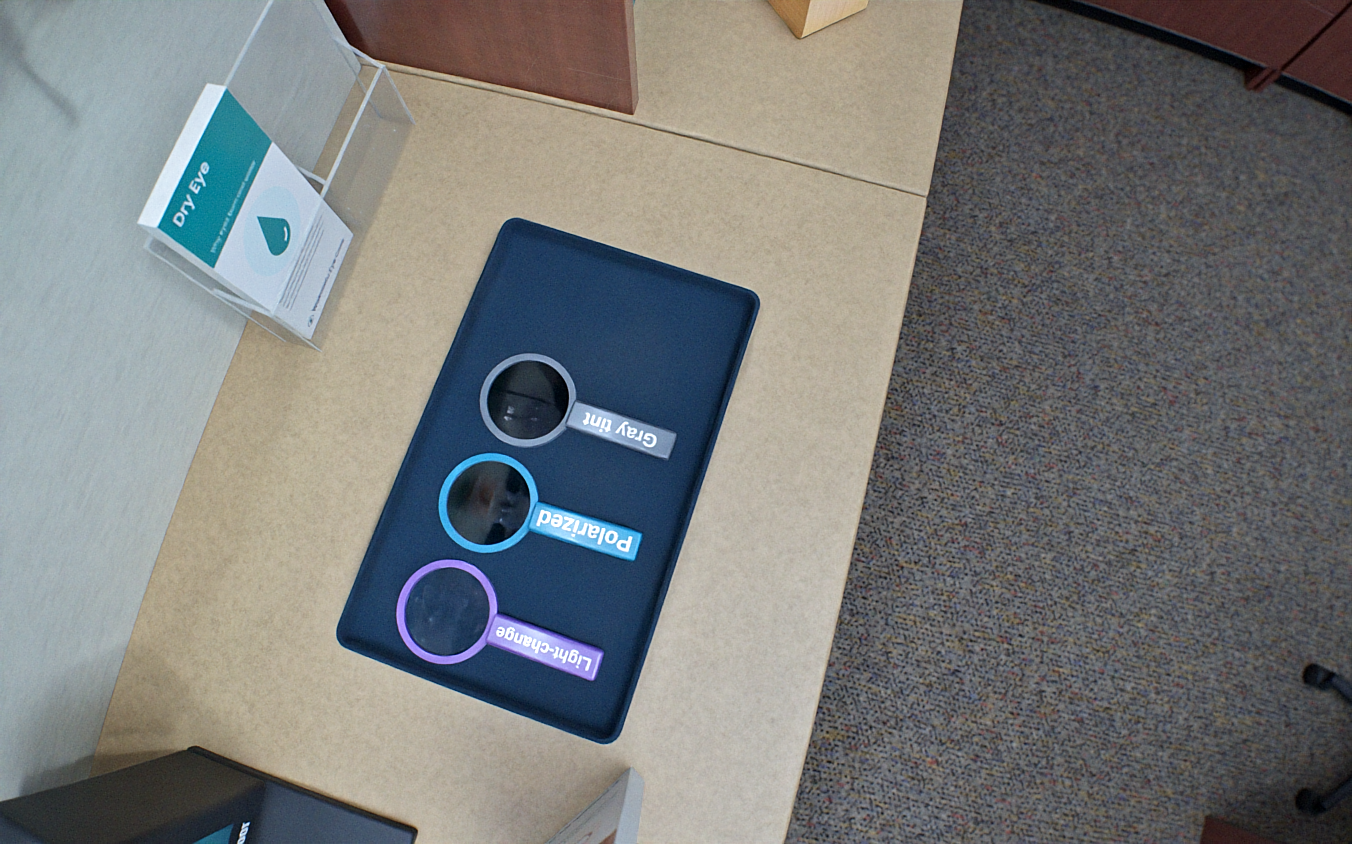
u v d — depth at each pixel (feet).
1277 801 4.330
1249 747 4.417
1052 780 4.389
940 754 4.430
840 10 2.004
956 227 5.231
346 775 1.612
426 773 1.616
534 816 1.598
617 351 1.829
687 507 1.731
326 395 1.813
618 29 1.675
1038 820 4.335
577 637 1.674
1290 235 5.262
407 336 1.849
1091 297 5.119
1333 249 5.243
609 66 1.815
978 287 5.127
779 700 1.658
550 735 1.638
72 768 1.529
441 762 1.622
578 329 1.842
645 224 1.922
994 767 4.411
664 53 2.043
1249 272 5.183
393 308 1.866
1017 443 4.876
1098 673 4.538
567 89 1.953
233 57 1.525
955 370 4.988
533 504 1.726
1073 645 4.578
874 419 1.807
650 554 1.717
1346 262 5.220
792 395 1.820
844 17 2.048
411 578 1.686
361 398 1.812
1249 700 4.487
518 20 1.729
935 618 4.618
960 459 4.849
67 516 1.397
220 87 1.290
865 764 4.418
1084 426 4.905
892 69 2.037
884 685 4.525
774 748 1.635
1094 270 5.167
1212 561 4.698
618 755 1.629
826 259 1.903
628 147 1.973
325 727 1.635
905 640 4.587
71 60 1.127
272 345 1.842
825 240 1.915
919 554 4.708
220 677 1.656
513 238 1.891
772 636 1.690
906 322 5.064
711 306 1.858
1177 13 5.083
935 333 5.047
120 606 1.614
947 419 4.910
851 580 4.669
